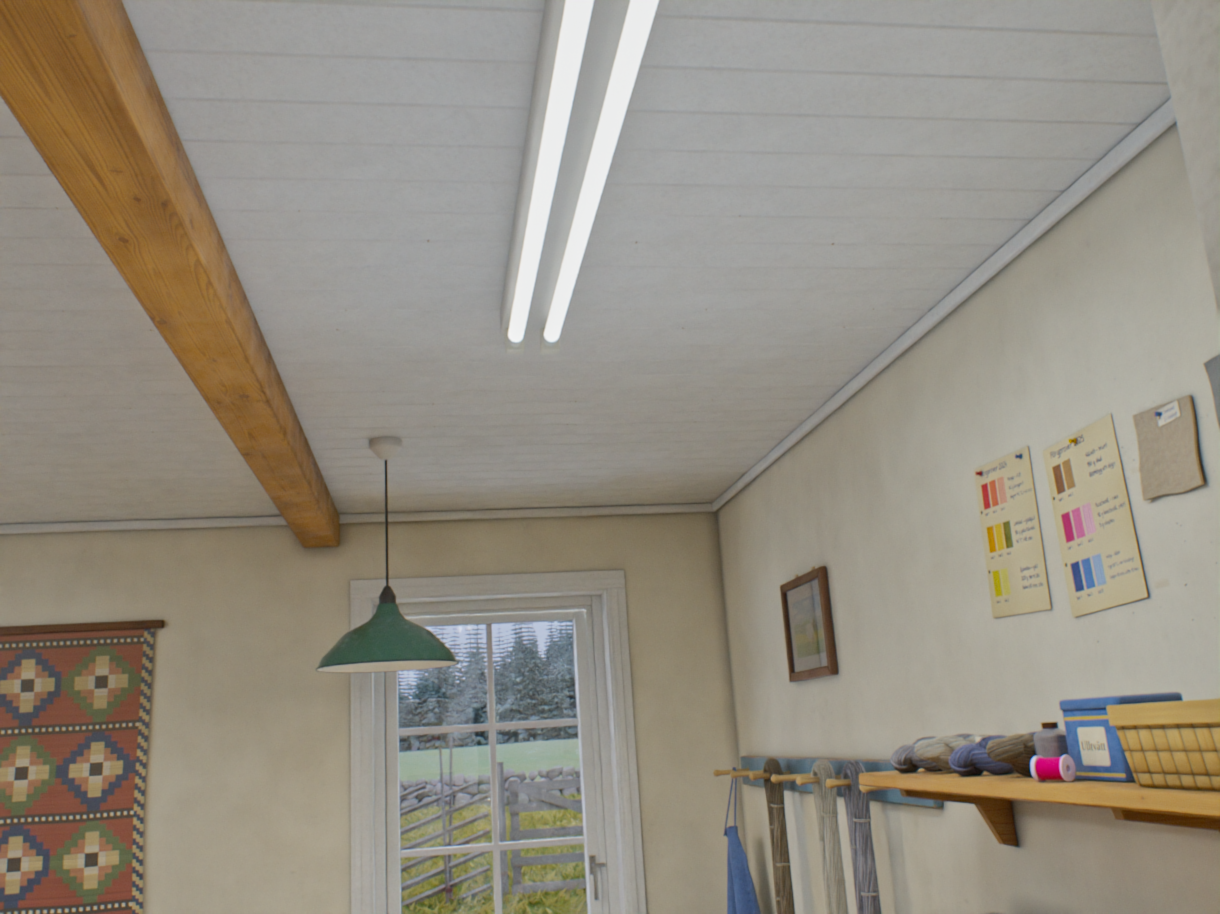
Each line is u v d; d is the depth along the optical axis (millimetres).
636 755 3579
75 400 2357
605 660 3731
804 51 1294
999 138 1518
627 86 1201
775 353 2338
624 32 1123
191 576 3526
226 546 3567
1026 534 1835
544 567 3698
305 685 3489
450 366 2292
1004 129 1495
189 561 3538
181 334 1740
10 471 2879
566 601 3779
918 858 2278
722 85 1352
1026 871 1860
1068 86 1402
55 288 1807
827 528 2762
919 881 2276
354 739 3455
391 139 1426
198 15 1166
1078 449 1681
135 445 2716
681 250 1809
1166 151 1470
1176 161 1451
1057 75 1376
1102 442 1621
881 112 1434
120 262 1478
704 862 3521
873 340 2295
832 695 2752
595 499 3664
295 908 3316
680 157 1515
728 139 1477
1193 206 1421
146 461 2865
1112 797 1230
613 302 2008
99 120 1151
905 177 1611
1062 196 1678
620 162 1519
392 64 1270
